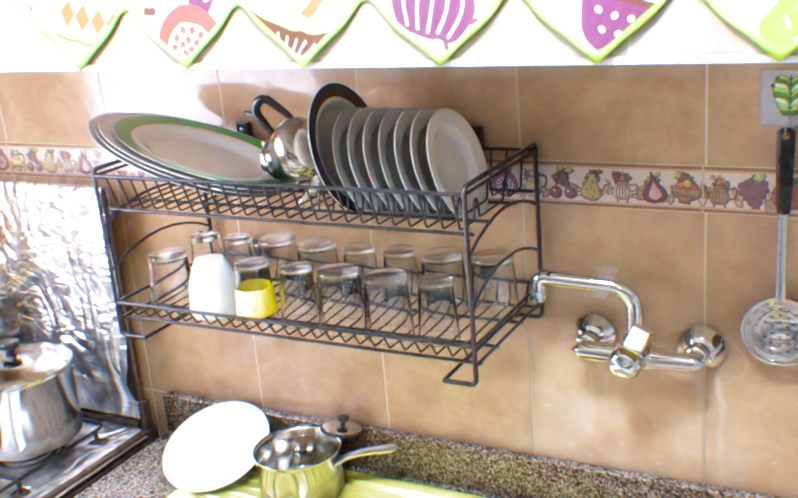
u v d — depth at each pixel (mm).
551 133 1378
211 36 1159
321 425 1657
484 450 1571
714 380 1379
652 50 944
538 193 1400
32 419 1677
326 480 1578
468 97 1418
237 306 1450
